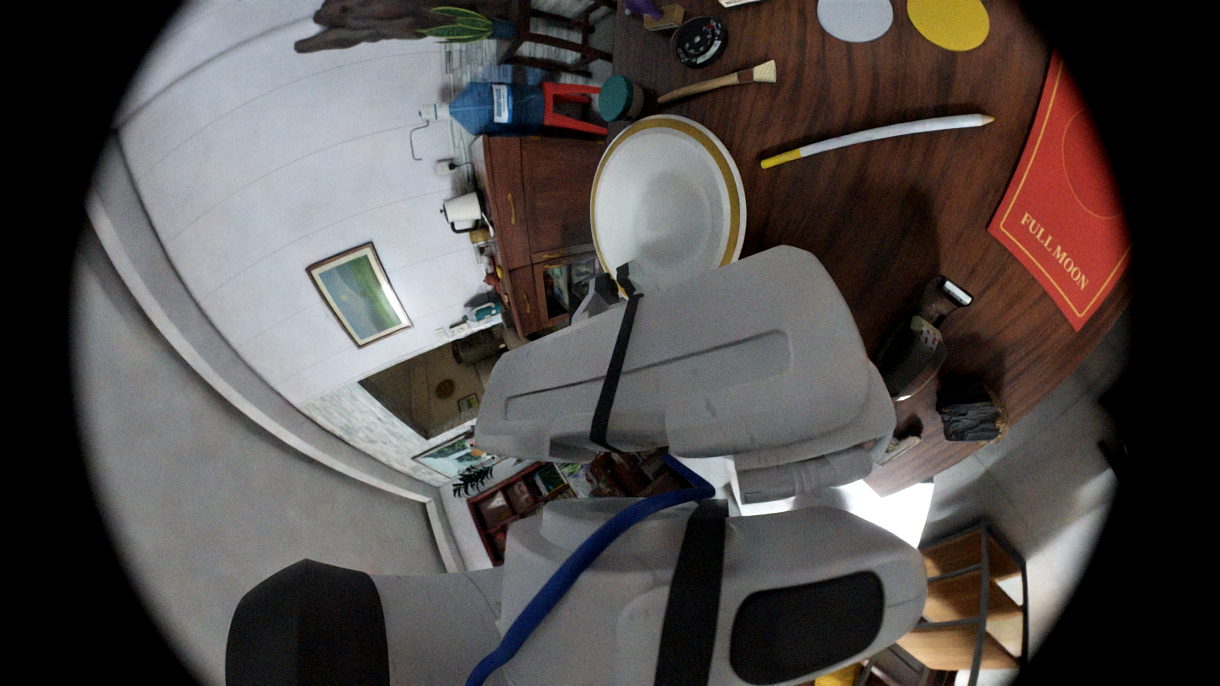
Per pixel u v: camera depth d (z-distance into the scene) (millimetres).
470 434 2269
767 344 62
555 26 644
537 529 62
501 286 1308
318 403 979
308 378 870
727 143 165
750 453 58
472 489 2678
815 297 56
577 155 969
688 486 1760
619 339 88
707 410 61
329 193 575
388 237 926
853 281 126
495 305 1529
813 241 145
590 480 2832
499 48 577
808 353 51
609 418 66
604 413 66
